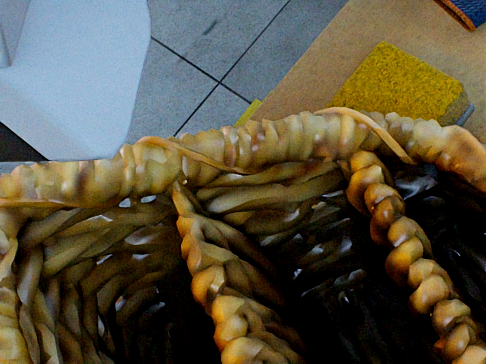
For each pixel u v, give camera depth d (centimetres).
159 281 49.7
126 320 49.9
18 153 8.2
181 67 188.3
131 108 8.5
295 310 52.3
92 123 7.9
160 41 193.2
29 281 41.9
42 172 41.3
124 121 8.4
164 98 186.7
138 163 42.4
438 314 41.5
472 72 64.0
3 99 7.2
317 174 47.5
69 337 43.1
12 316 37.5
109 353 47.0
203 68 186.1
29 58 7.2
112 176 42.2
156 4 197.9
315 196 48.9
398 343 55.6
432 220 55.9
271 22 184.6
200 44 189.0
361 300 57.8
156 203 45.7
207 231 43.1
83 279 46.8
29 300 41.5
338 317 58.2
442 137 47.2
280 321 46.4
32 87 7.2
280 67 179.3
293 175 47.0
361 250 53.6
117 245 46.4
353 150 46.3
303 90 68.5
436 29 66.5
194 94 184.3
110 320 48.6
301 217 50.2
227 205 47.3
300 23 181.9
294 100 68.4
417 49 66.4
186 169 43.5
